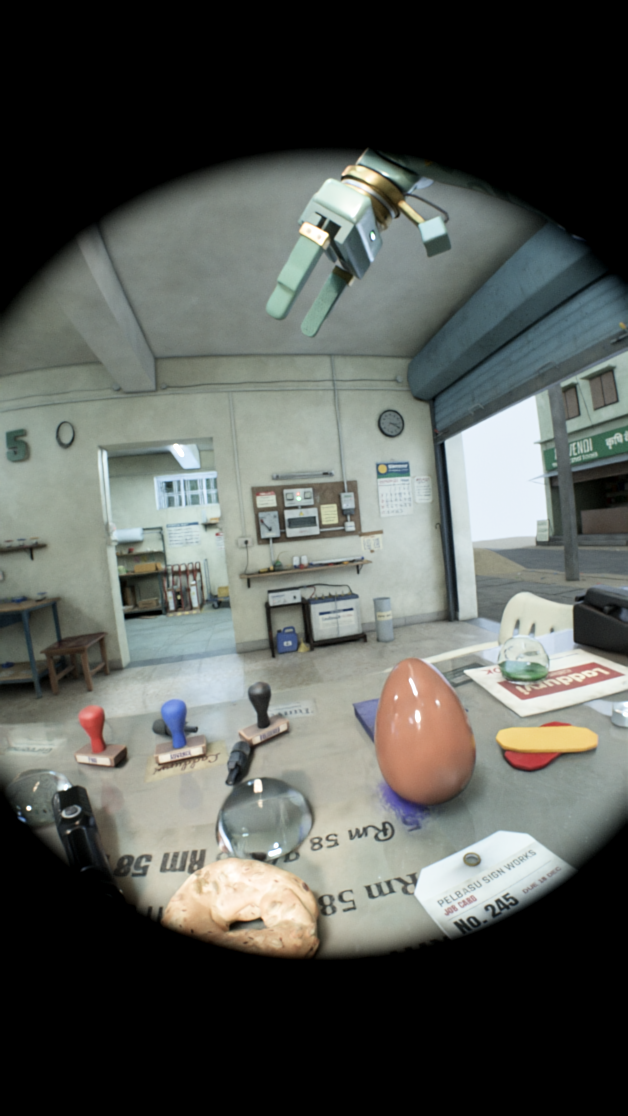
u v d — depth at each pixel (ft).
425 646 10.513
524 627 3.567
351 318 10.051
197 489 28.028
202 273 7.472
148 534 21.944
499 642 3.848
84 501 10.547
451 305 9.634
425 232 0.914
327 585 12.343
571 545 17.818
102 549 10.706
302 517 11.744
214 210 5.725
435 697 0.851
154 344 10.106
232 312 9.149
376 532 12.698
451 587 13.056
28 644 8.563
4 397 9.828
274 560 11.915
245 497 11.660
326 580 12.332
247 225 6.253
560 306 6.912
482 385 9.848
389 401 12.714
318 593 12.278
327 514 12.221
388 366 12.682
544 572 21.665
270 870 0.635
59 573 10.416
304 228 0.889
